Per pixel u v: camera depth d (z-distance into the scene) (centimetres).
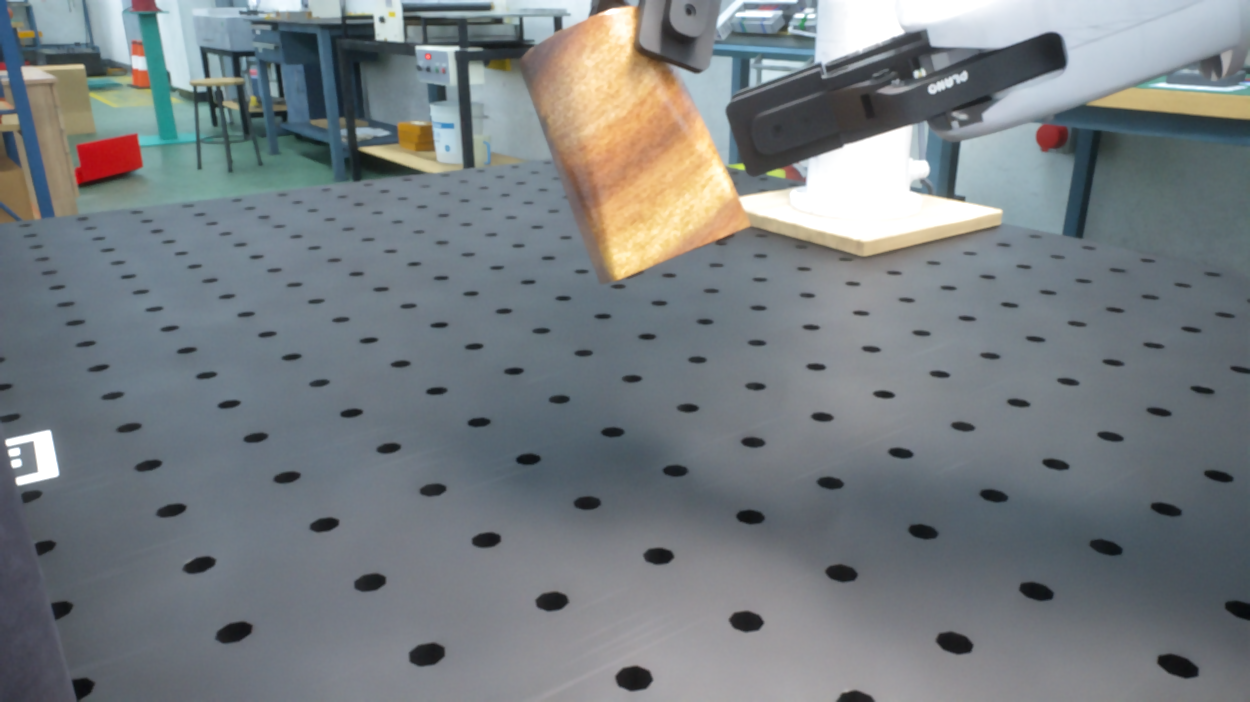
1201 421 48.5
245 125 654.3
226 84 522.8
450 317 64.5
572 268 76.0
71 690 21.6
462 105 381.9
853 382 53.5
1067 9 29.6
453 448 45.9
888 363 56.2
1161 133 162.3
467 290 70.4
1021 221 263.8
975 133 32.0
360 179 500.0
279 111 666.1
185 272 75.3
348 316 64.8
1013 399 51.4
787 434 47.2
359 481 42.8
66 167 417.5
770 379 54.0
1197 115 157.1
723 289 70.5
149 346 59.4
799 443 46.3
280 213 95.6
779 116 36.0
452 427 48.1
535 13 390.7
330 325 63.1
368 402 51.1
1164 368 55.4
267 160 572.9
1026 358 56.9
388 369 55.6
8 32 300.2
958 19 30.4
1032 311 65.4
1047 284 71.4
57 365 56.4
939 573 35.9
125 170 518.1
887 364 56.1
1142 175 234.7
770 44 242.6
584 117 36.7
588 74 36.6
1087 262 77.2
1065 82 30.6
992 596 34.5
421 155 470.0
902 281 72.3
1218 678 30.3
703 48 37.2
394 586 35.2
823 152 36.9
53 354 58.1
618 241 36.9
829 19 82.8
